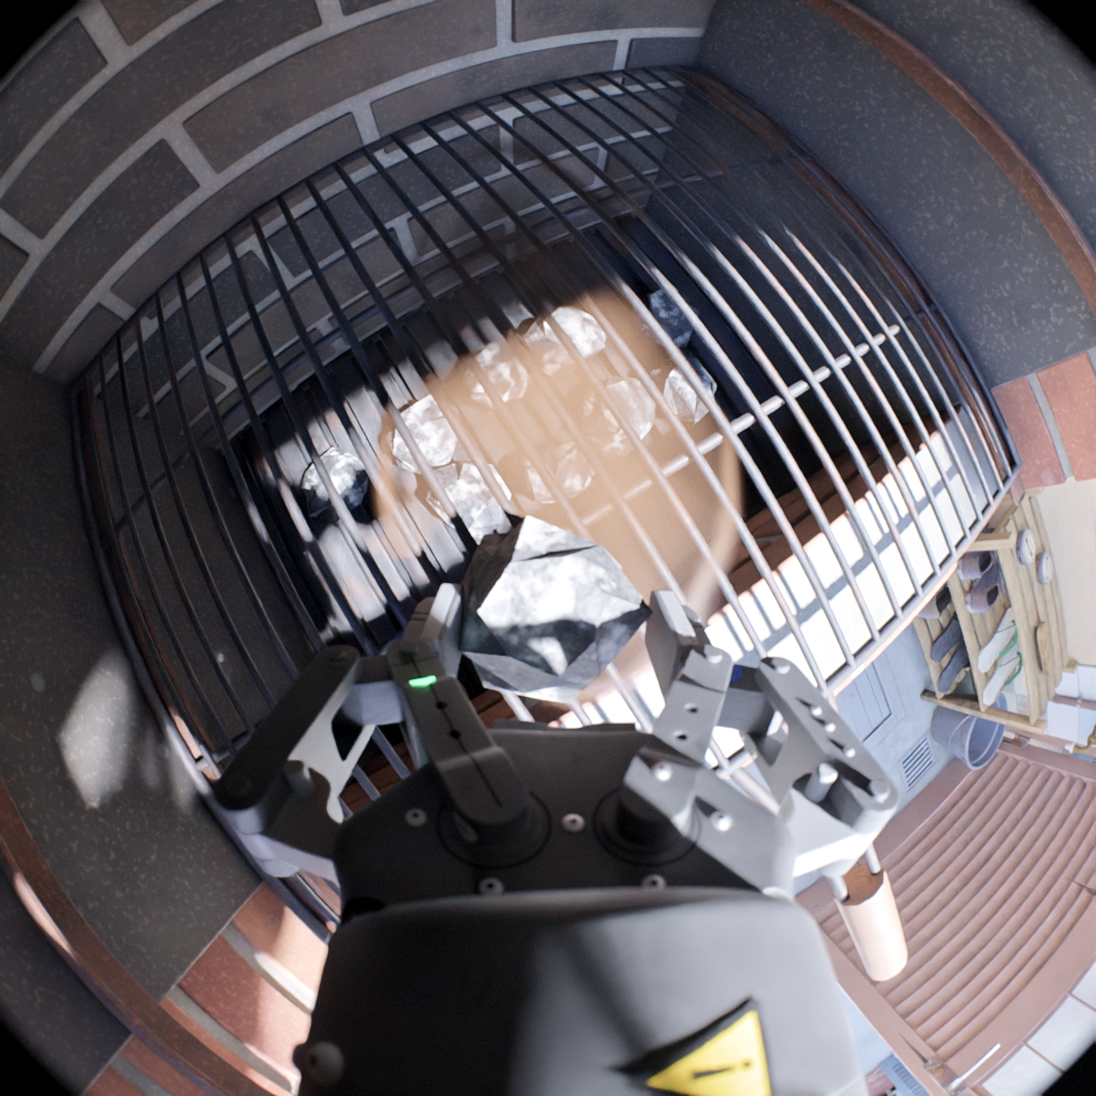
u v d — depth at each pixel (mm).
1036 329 149
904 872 890
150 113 78
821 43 124
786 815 83
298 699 95
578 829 72
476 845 66
